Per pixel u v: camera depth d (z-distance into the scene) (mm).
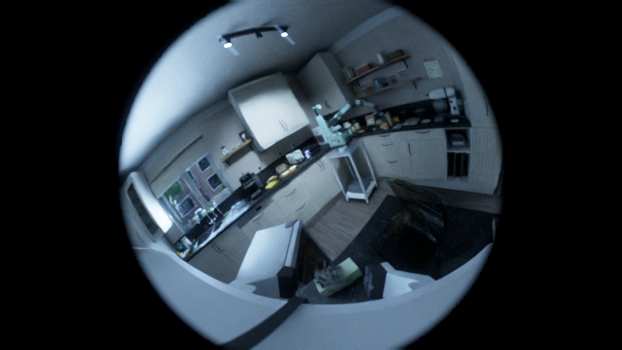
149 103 463
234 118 1826
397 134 1409
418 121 1226
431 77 923
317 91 2195
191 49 415
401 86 1358
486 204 580
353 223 1740
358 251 464
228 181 1844
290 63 1768
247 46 855
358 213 1852
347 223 1798
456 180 1009
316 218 2175
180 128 1342
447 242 261
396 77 1318
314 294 373
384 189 1966
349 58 1601
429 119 1111
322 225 2017
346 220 1858
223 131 1761
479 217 207
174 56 328
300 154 2075
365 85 1789
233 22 429
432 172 1252
